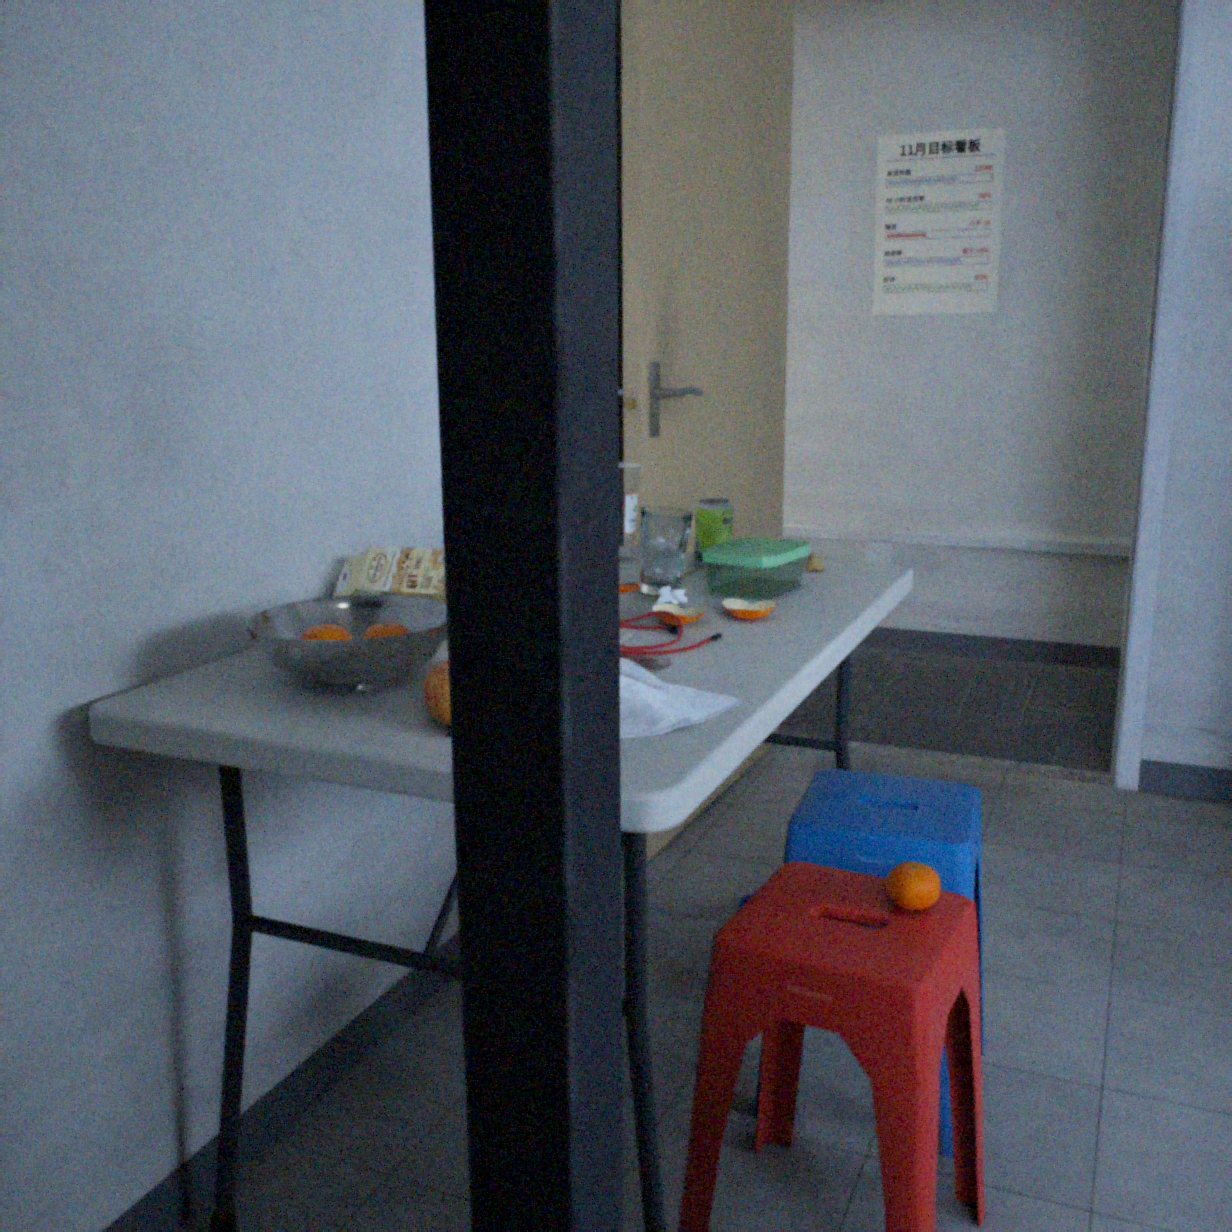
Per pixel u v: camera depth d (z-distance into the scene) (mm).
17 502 1279
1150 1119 1803
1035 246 4047
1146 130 3847
